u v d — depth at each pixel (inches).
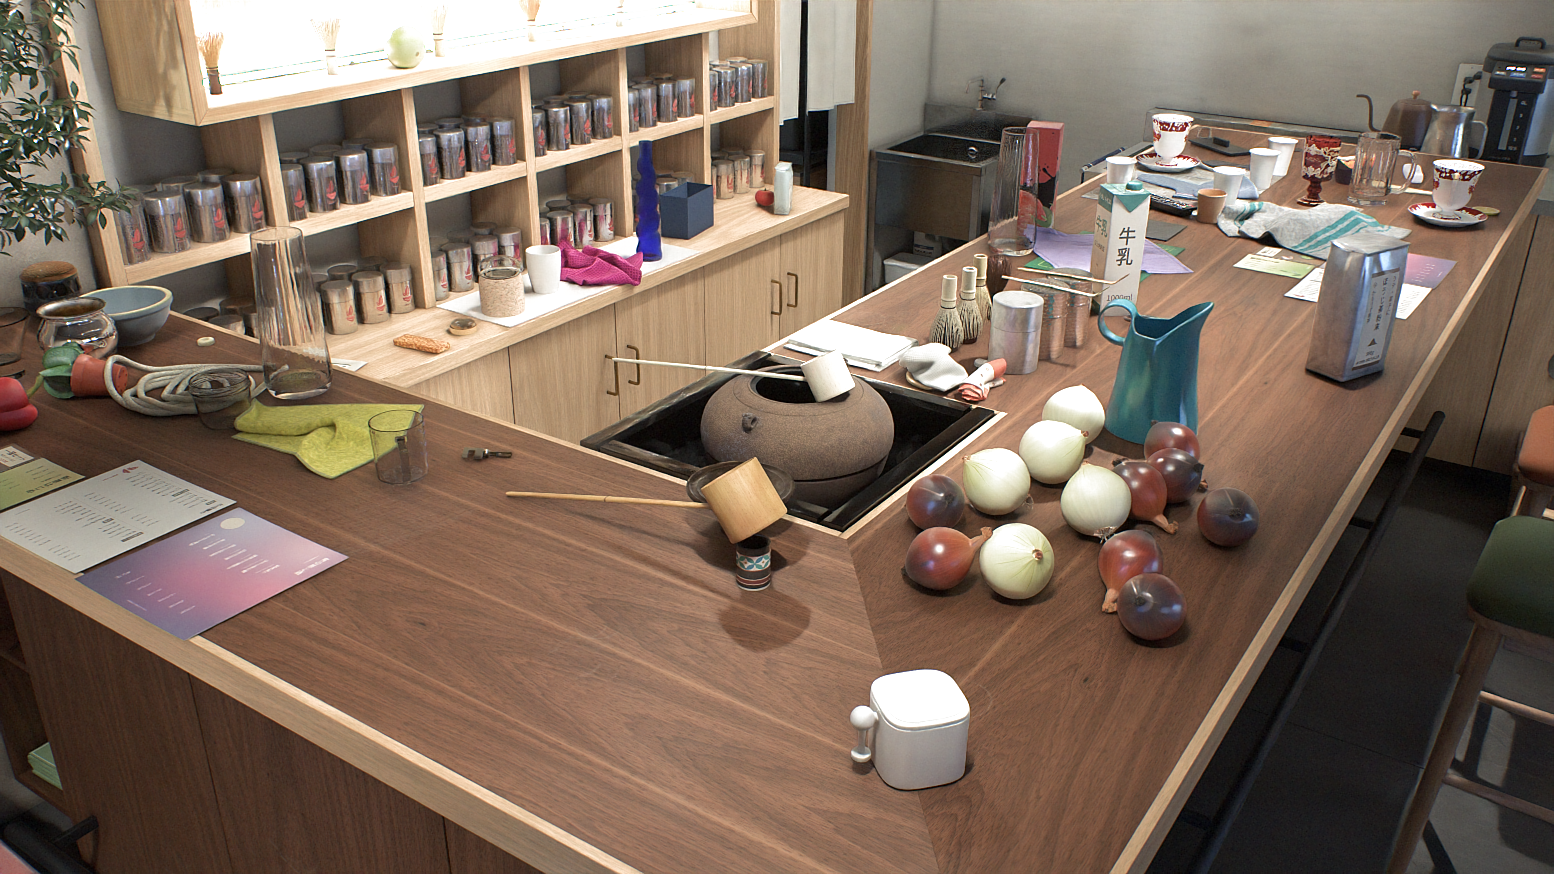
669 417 74.17
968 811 44.20
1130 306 70.56
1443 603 126.17
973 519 62.97
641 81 139.43
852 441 67.68
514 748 47.03
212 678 53.09
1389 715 110.04
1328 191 121.45
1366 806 99.71
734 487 54.66
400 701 49.50
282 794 68.03
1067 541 61.09
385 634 53.59
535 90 132.70
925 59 191.03
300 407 74.21
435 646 52.84
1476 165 110.64
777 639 53.50
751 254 141.54
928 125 194.68
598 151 130.75
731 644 53.14
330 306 109.59
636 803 44.43
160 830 79.31
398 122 110.22
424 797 46.73
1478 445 145.99
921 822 43.69
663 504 58.70
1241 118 170.07
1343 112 163.16
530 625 54.29
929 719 44.23
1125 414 70.92
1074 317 83.38
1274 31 164.40
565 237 130.72
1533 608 76.46
